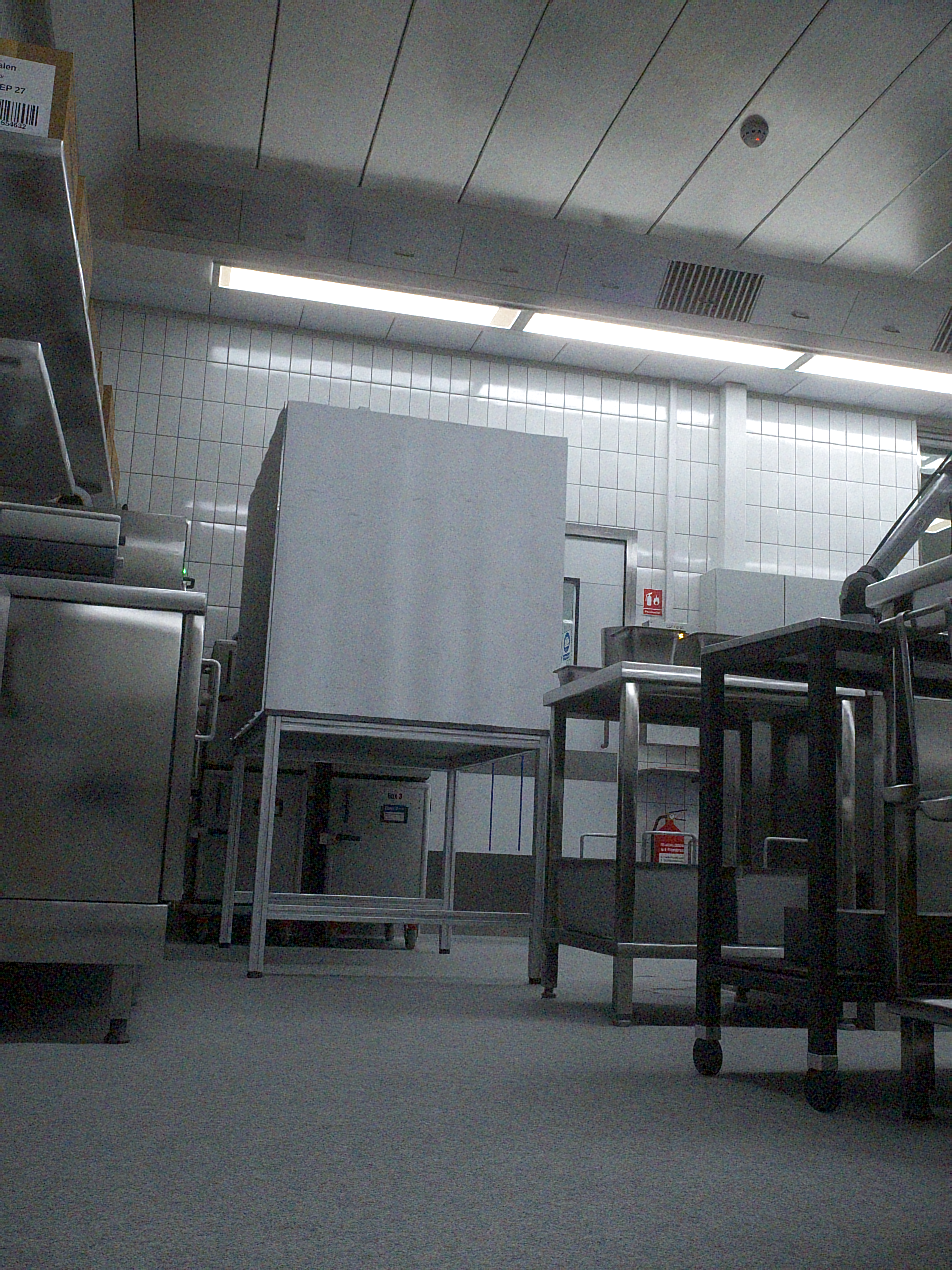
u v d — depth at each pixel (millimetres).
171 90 4967
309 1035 2698
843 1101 2191
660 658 3300
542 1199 1454
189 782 2559
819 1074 2093
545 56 4654
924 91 4756
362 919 3995
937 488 2483
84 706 2532
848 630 2246
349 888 5411
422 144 5261
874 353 6496
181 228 5652
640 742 6542
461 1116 1909
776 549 6938
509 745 4214
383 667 4111
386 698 4097
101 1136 1668
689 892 3269
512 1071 2348
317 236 5749
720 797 2496
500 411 6678
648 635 3291
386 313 6263
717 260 6053
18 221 3000
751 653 2403
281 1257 1201
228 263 5802
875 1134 1917
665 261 6029
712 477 6915
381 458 4228
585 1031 2975
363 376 6528
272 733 4020
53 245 3112
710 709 2517
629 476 6797
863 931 2249
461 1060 2451
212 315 6388
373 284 5954
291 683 4024
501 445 4352
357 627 4120
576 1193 1487
